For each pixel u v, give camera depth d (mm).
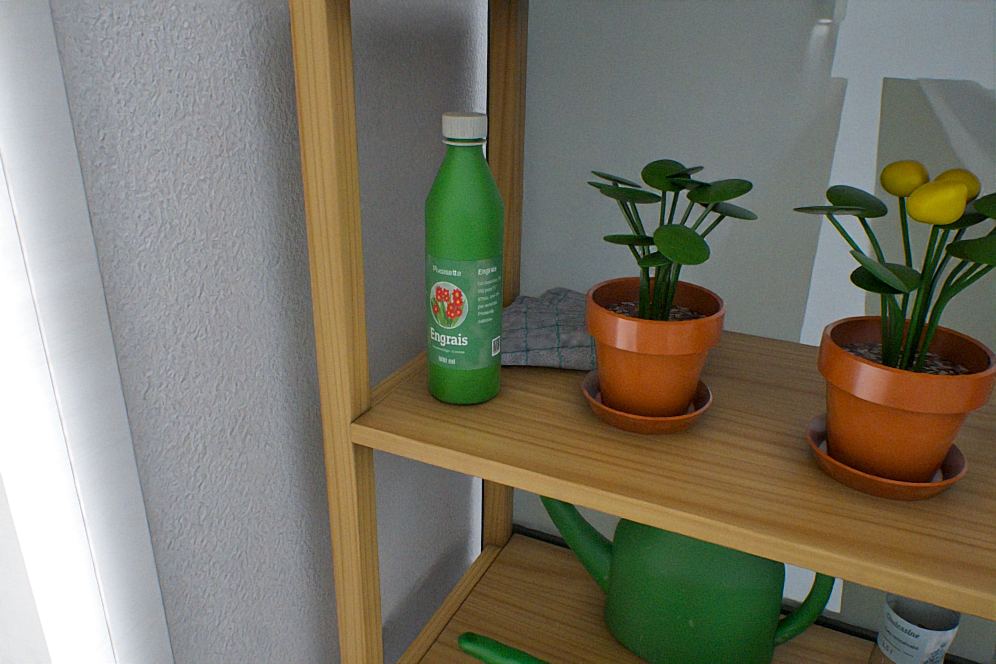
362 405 631
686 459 573
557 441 595
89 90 441
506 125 807
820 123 725
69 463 460
